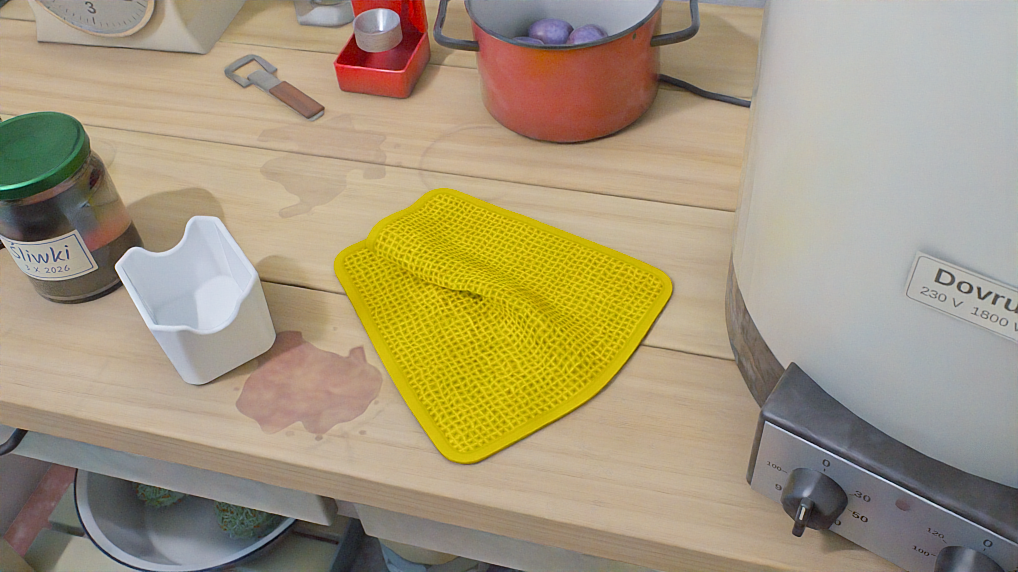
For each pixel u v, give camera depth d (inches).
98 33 36.76
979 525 18.66
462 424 24.54
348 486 24.47
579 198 30.12
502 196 30.42
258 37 37.54
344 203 30.72
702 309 26.75
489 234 29.09
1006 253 15.34
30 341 27.67
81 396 26.19
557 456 23.88
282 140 33.09
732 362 25.45
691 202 29.65
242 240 29.90
